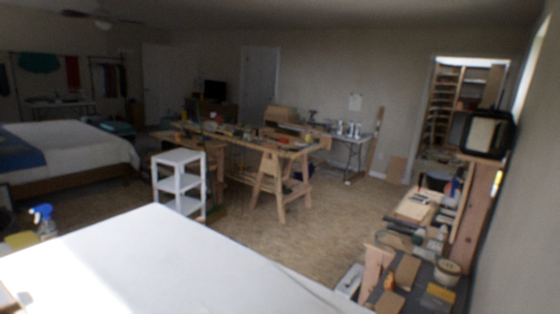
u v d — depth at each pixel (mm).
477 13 3250
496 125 1403
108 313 405
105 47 6735
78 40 6291
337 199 4242
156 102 7863
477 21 3693
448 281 1270
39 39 5776
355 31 5027
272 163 3386
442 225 1810
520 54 3839
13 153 3144
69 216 3299
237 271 504
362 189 4669
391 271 1214
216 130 3789
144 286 457
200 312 417
